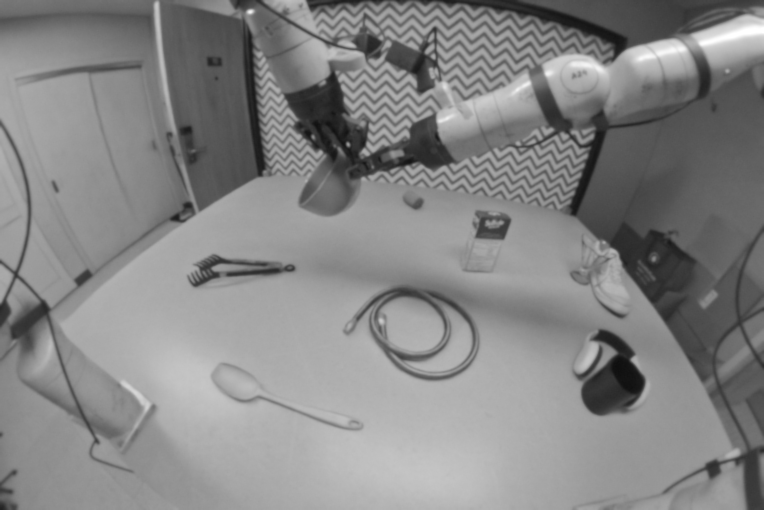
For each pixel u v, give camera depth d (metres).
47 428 0.457
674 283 0.783
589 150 0.845
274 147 1.198
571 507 0.173
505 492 0.217
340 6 0.743
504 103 0.216
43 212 1.004
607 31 0.511
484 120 0.236
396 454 0.280
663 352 0.352
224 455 0.248
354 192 0.405
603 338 0.407
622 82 0.147
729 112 0.466
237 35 1.356
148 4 1.139
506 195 1.089
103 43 1.059
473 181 1.093
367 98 0.975
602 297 0.510
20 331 0.096
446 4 0.672
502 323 0.487
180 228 0.791
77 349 0.181
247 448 0.265
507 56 0.739
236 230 0.784
